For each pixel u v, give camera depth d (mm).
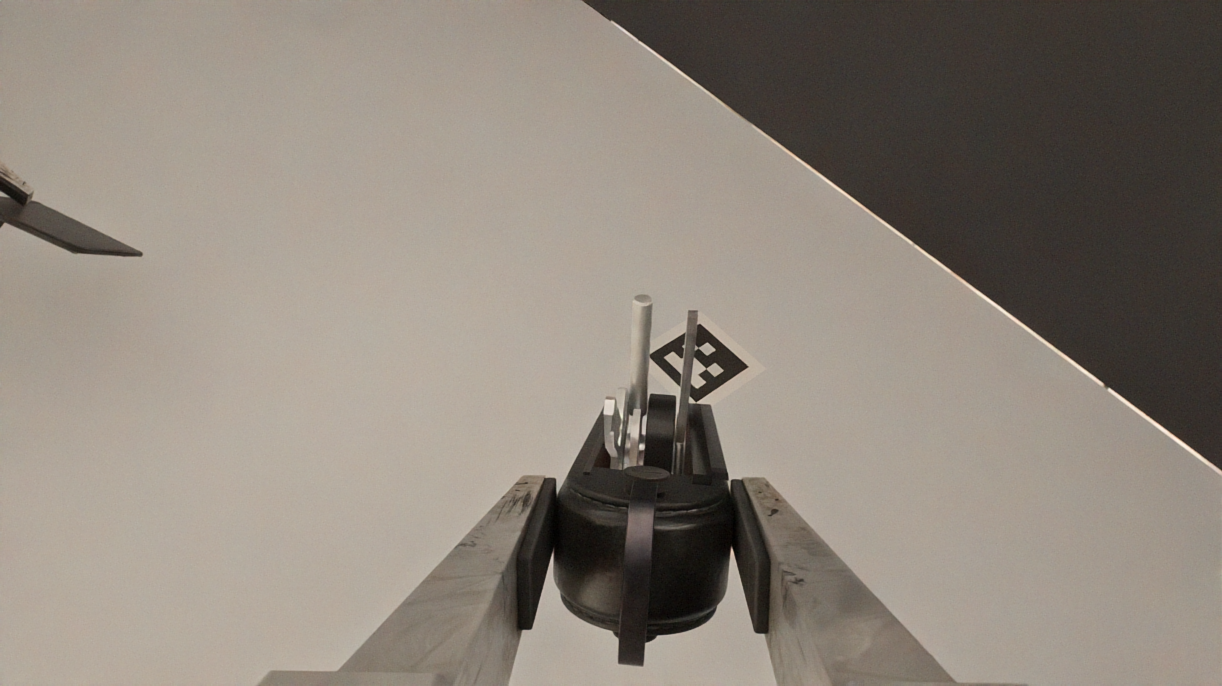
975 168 477
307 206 543
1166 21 358
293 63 666
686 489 125
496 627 91
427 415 431
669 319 487
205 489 395
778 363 467
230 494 394
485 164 584
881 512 403
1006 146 453
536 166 585
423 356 459
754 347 475
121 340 457
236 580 364
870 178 552
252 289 488
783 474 416
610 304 493
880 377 463
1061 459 430
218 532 380
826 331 486
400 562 374
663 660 349
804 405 447
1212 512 412
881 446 430
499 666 93
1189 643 364
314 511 389
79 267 494
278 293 487
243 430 419
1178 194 386
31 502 386
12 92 620
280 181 560
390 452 414
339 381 444
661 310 492
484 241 527
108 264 497
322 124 609
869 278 520
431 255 516
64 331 459
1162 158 385
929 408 449
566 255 522
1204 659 359
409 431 423
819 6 524
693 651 352
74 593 357
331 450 413
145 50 670
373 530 384
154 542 375
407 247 520
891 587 376
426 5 745
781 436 432
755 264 524
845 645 77
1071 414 451
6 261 495
